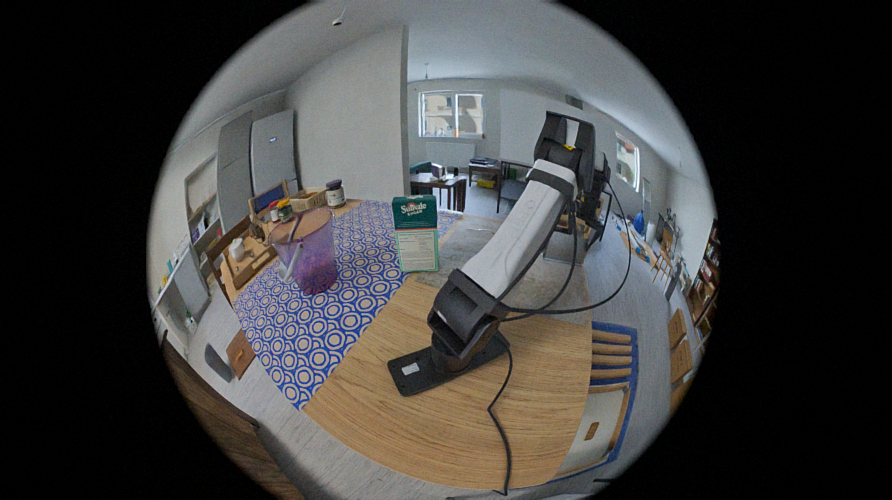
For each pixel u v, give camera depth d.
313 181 2.265
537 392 0.247
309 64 0.987
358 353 0.325
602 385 0.668
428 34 0.978
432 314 0.283
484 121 3.900
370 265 0.532
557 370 0.273
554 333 0.342
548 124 0.233
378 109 1.431
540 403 0.227
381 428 0.210
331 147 1.858
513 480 0.095
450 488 0.347
